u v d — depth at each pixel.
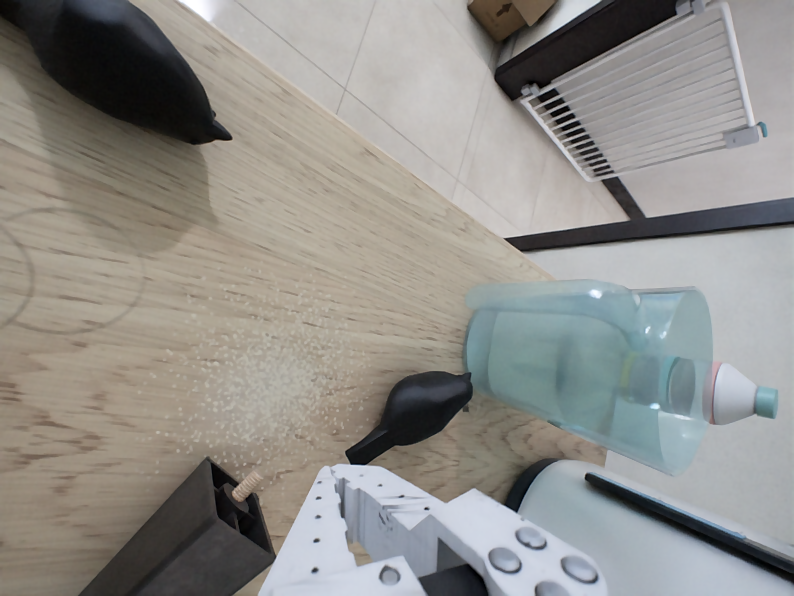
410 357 0.262
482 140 1.563
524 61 1.462
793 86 1.414
